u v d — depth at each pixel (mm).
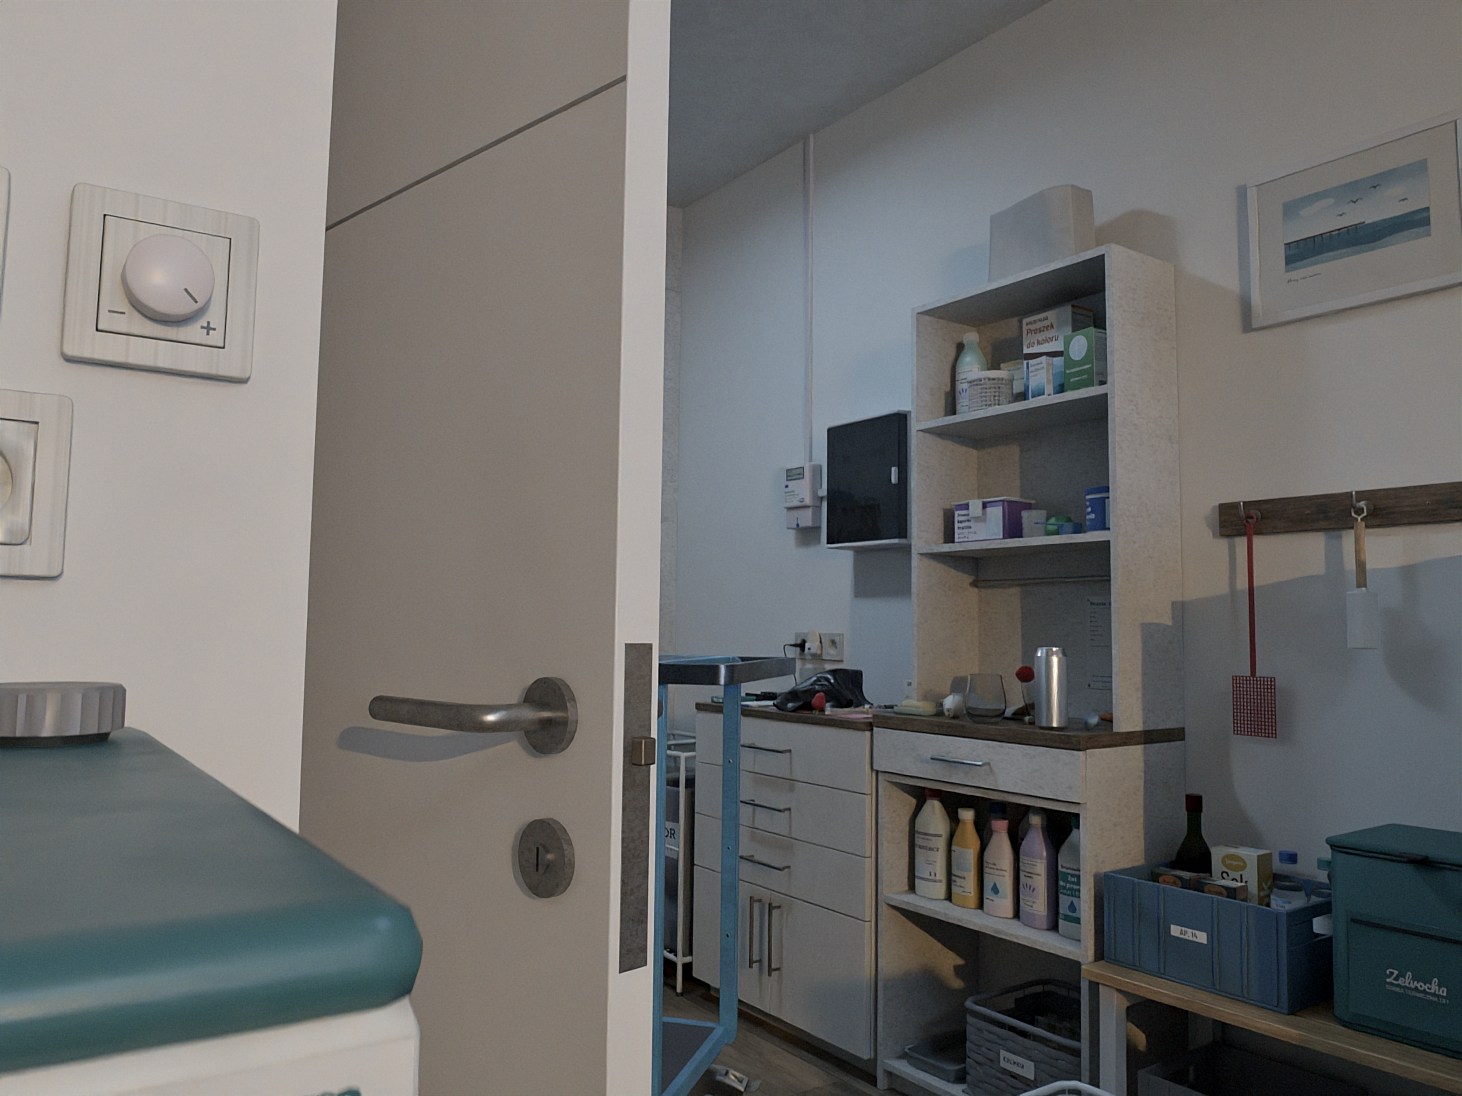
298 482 550
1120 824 2182
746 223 3803
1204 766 2288
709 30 2907
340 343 988
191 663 516
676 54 3032
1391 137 2022
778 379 3598
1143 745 2241
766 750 2888
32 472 476
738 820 2295
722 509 3823
